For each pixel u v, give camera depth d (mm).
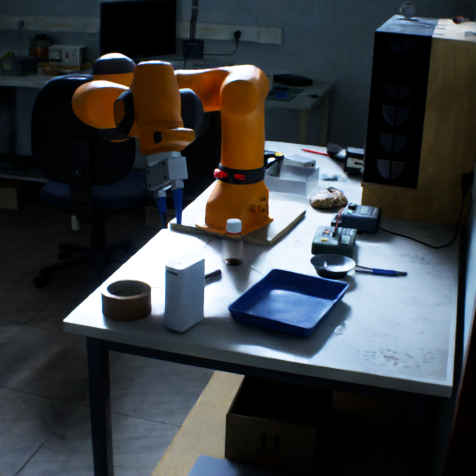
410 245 2000
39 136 3083
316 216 2182
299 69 4178
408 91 2185
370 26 4028
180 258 1505
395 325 1574
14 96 4733
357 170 2564
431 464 2133
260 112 1943
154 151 1489
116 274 1760
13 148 4856
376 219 2052
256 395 2350
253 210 2007
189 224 2031
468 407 1241
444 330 1559
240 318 1550
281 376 1498
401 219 2188
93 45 4483
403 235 2050
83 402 2615
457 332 1887
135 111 1524
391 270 1823
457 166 2095
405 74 2166
